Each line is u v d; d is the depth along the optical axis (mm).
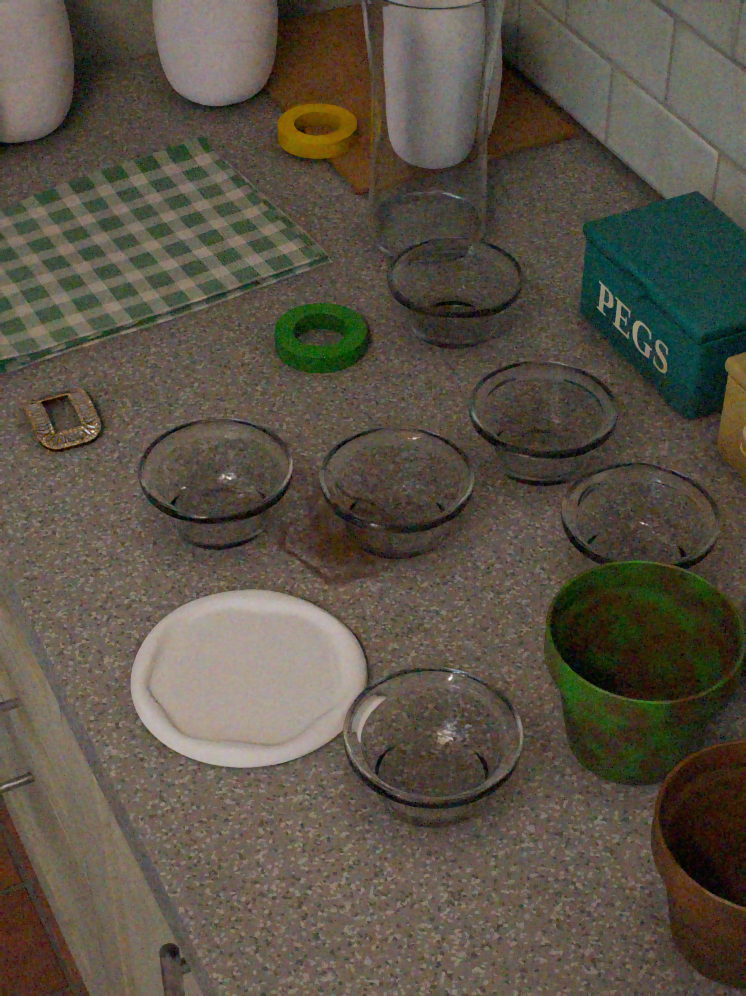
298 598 1135
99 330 1344
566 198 1494
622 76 1486
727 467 1243
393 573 1165
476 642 1119
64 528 1195
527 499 1218
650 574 1048
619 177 1519
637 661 1076
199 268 1408
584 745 1027
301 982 938
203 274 1402
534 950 953
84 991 1982
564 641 1036
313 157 1528
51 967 2004
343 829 1012
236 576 1162
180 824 1014
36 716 1540
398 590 1153
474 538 1189
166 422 1277
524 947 955
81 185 1489
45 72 1498
